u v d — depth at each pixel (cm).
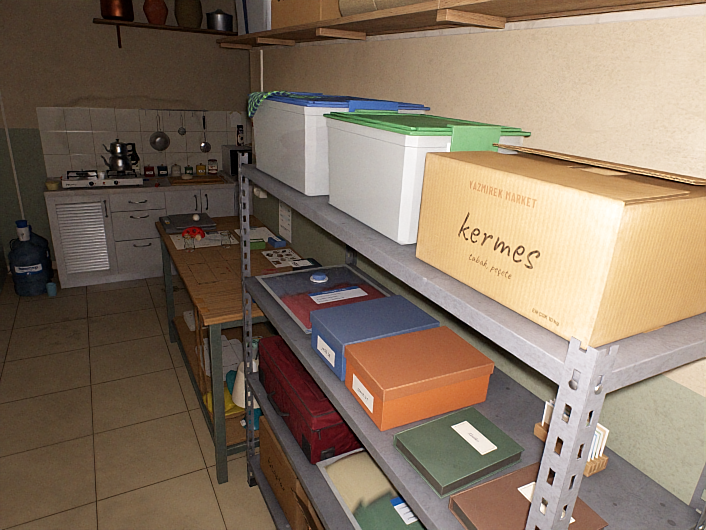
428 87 156.1
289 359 184.6
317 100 138.2
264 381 199.0
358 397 123.0
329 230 115.7
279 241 282.6
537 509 66.3
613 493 99.8
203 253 264.9
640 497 99.2
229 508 217.1
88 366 313.3
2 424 259.1
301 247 272.1
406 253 95.2
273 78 278.8
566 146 113.8
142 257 435.5
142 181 418.1
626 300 63.2
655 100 94.9
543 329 68.0
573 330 64.0
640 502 97.9
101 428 260.4
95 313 380.8
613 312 62.6
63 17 398.7
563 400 60.1
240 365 233.3
